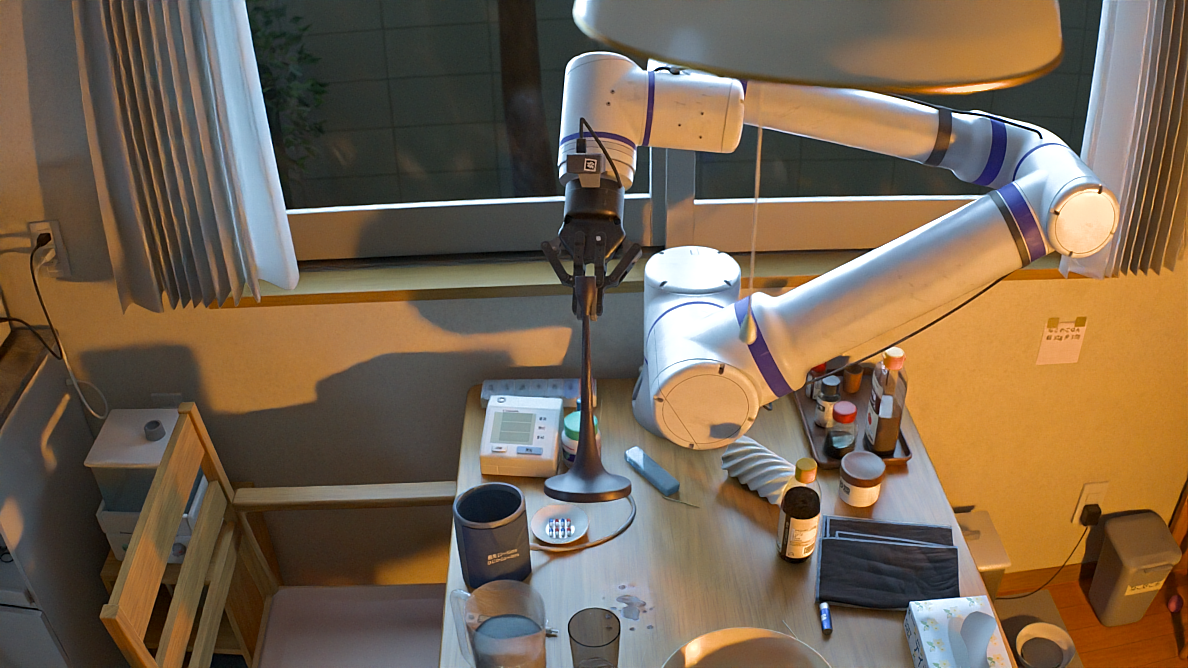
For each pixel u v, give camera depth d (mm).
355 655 1660
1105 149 1613
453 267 1859
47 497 1729
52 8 1495
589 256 1272
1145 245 1688
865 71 575
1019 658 2050
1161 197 1619
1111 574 2095
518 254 1894
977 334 1893
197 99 1496
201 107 1515
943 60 574
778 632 1272
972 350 1913
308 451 2000
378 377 1909
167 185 1563
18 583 1638
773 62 586
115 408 1937
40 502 1698
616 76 1289
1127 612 2104
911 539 1494
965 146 1440
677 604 1414
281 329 1847
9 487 1582
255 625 1949
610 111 1276
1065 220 1311
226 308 1807
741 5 586
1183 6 1425
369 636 1698
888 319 1420
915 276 1390
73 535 1824
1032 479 2101
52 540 1730
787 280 1806
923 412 1989
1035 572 2254
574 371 1912
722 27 593
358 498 1708
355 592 1792
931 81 578
